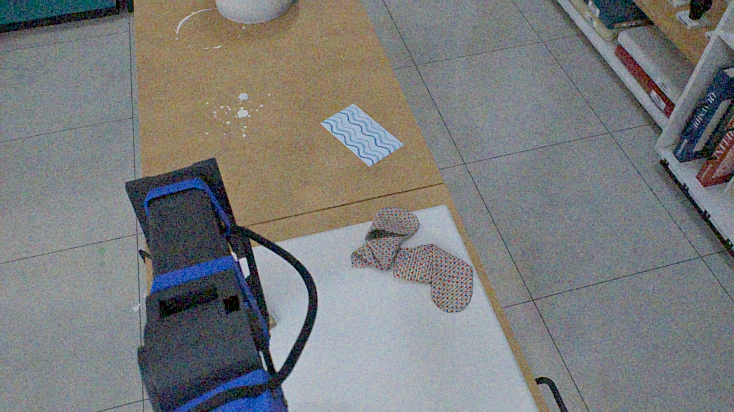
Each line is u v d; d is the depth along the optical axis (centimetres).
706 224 206.2
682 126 208.8
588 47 267.2
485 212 210.5
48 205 214.6
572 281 192.8
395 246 103.4
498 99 246.7
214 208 53.7
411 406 87.9
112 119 241.8
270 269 102.8
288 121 125.4
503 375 90.7
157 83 133.4
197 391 35.1
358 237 106.8
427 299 98.9
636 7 253.6
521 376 90.6
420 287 100.3
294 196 112.8
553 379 172.7
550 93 248.6
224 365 35.1
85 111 244.9
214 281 39.3
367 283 100.9
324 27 145.5
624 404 168.0
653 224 206.5
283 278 101.7
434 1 290.6
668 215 208.8
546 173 221.4
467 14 283.6
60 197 216.9
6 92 252.7
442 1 290.5
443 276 100.0
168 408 35.0
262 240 52.6
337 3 151.8
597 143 230.6
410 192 113.1
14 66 263.4
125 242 204.2
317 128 124.0
